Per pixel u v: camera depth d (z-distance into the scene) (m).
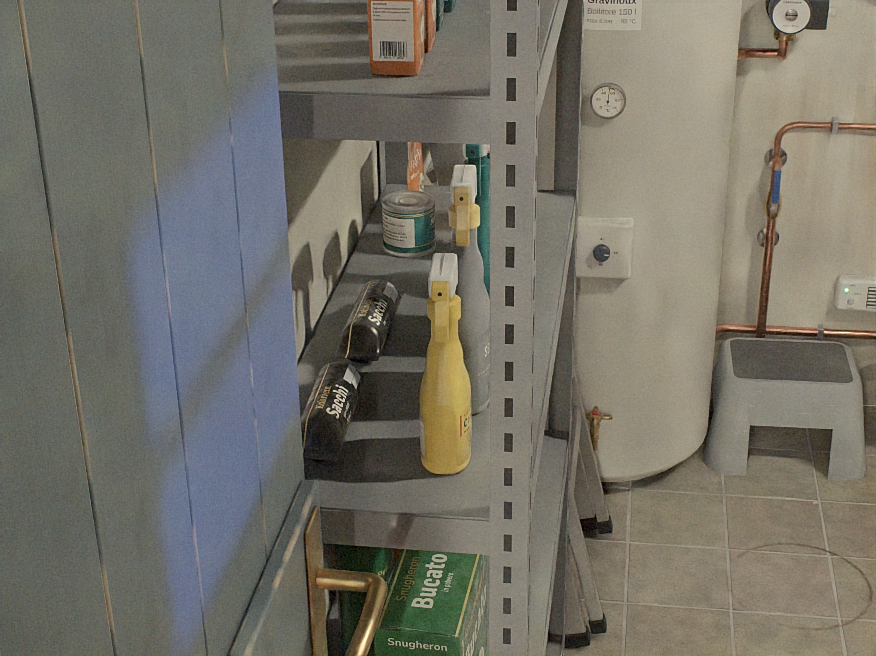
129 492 0.778
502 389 1.312
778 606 2.769
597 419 2.938
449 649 1.528
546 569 2.015
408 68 1.245
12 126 0.609
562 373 2.313
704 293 2.966
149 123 0.781
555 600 2.517
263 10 1.001
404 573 1.621
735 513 3.057
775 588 2.820
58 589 0.685
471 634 1.598
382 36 1.235
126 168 0.748
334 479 1.450
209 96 0.886
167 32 0.802
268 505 1.087
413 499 1.415
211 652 0.952
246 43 0.963
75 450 0.698
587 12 2.623
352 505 1.407
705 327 3.015
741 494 3.123
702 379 3.076
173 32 0.812
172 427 0.846
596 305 2.882
